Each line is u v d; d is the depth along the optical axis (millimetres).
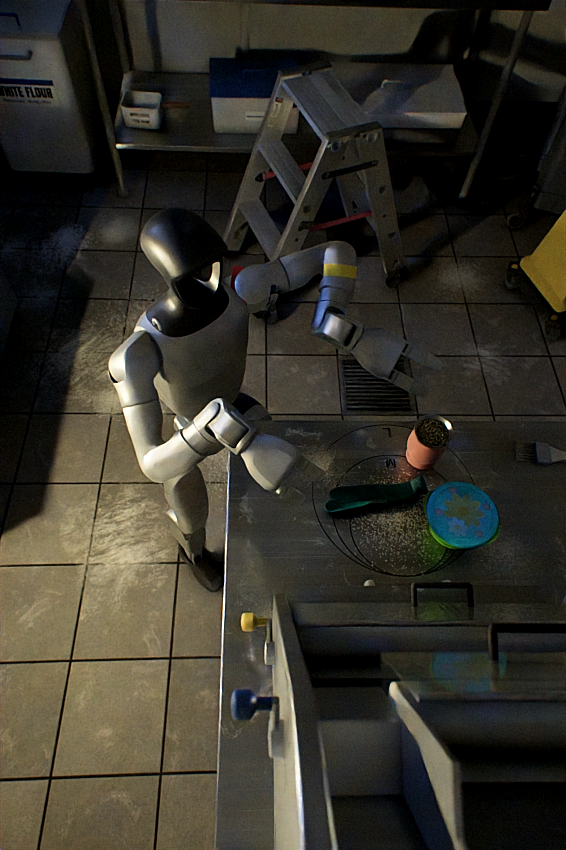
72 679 1799
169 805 1646
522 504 1271
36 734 1723
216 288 1020
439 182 3113
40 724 1736
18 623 1877
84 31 2342
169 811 1639
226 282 1134
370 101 2734
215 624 1896
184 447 1033
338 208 2978
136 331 1077
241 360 1205
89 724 1739
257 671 1075
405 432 1354
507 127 3384
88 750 1706
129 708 1764
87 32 2345
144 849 1595
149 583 1956
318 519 1233
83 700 1771
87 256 2731
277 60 2829
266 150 2324
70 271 2677
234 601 1138
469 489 1197
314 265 1159
